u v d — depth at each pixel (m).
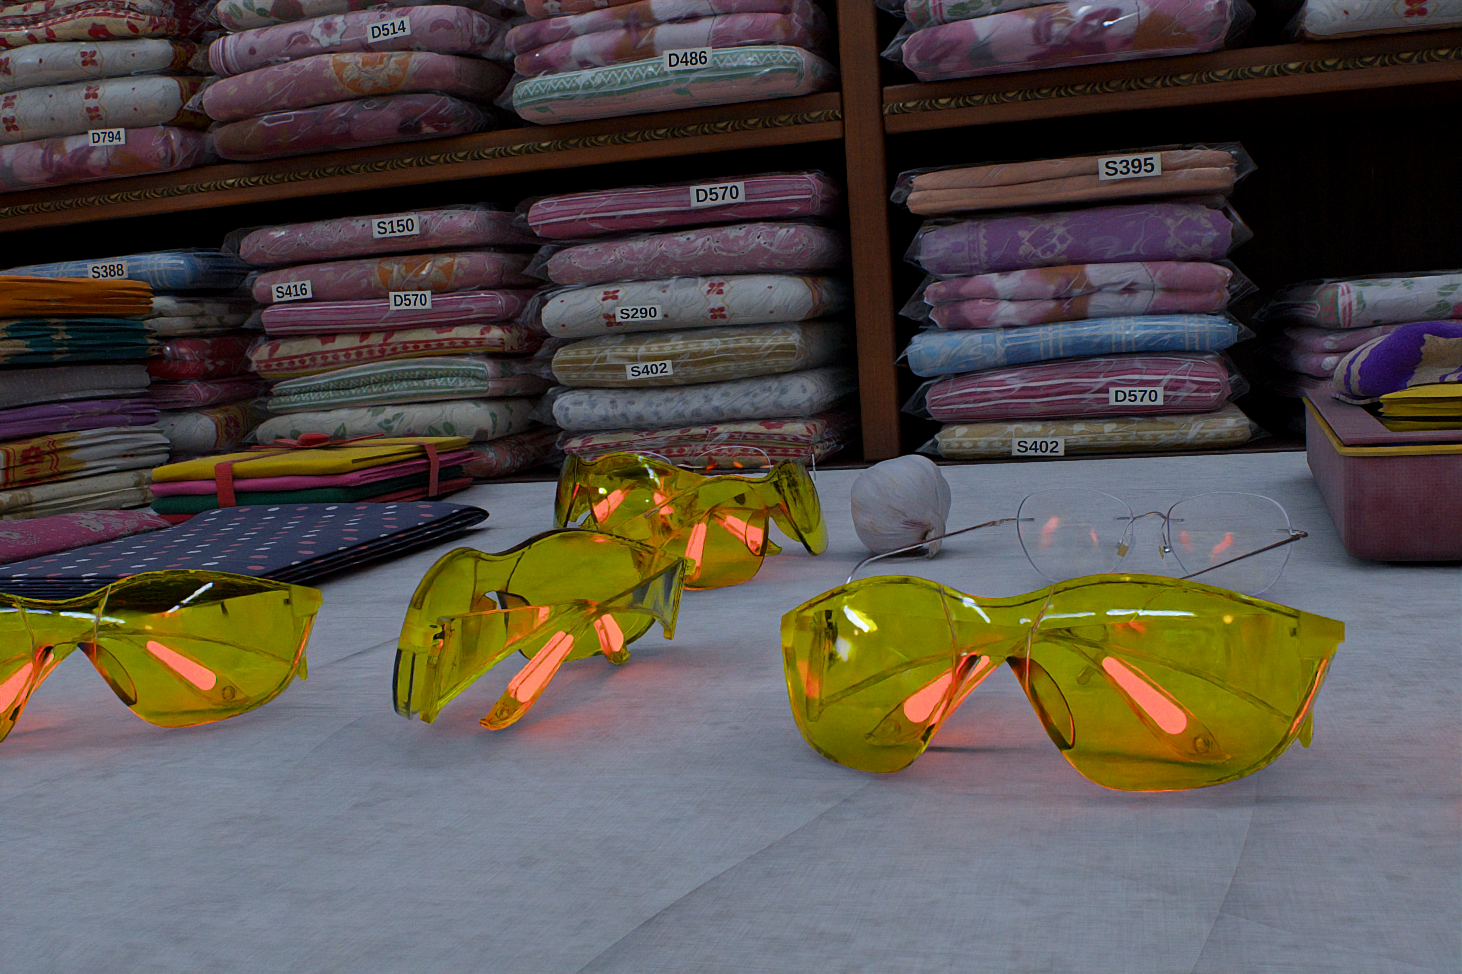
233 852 0.326
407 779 0.378
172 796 0.375
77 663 0.563
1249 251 1.356
